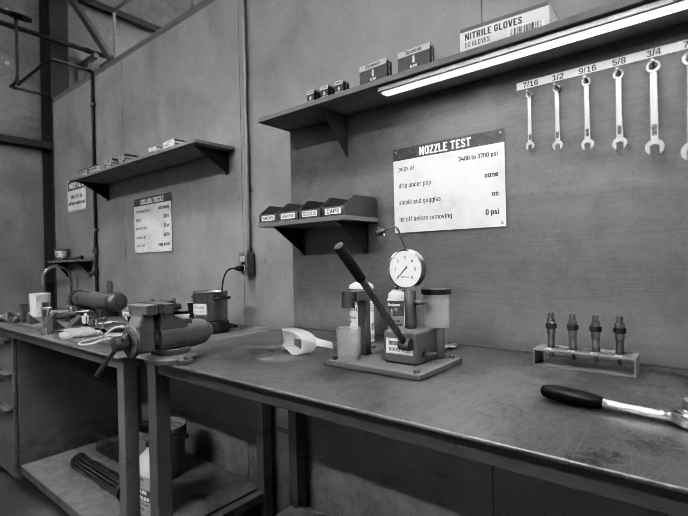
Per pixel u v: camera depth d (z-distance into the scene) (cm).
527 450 67.2
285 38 200.8
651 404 86.0
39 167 387.8
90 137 329.7
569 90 126.7
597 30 108.9
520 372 111.6
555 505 132.4
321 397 95.0
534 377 106.7
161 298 270.1
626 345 118.9
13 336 231.8
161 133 267.7
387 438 169.3
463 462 150.3
